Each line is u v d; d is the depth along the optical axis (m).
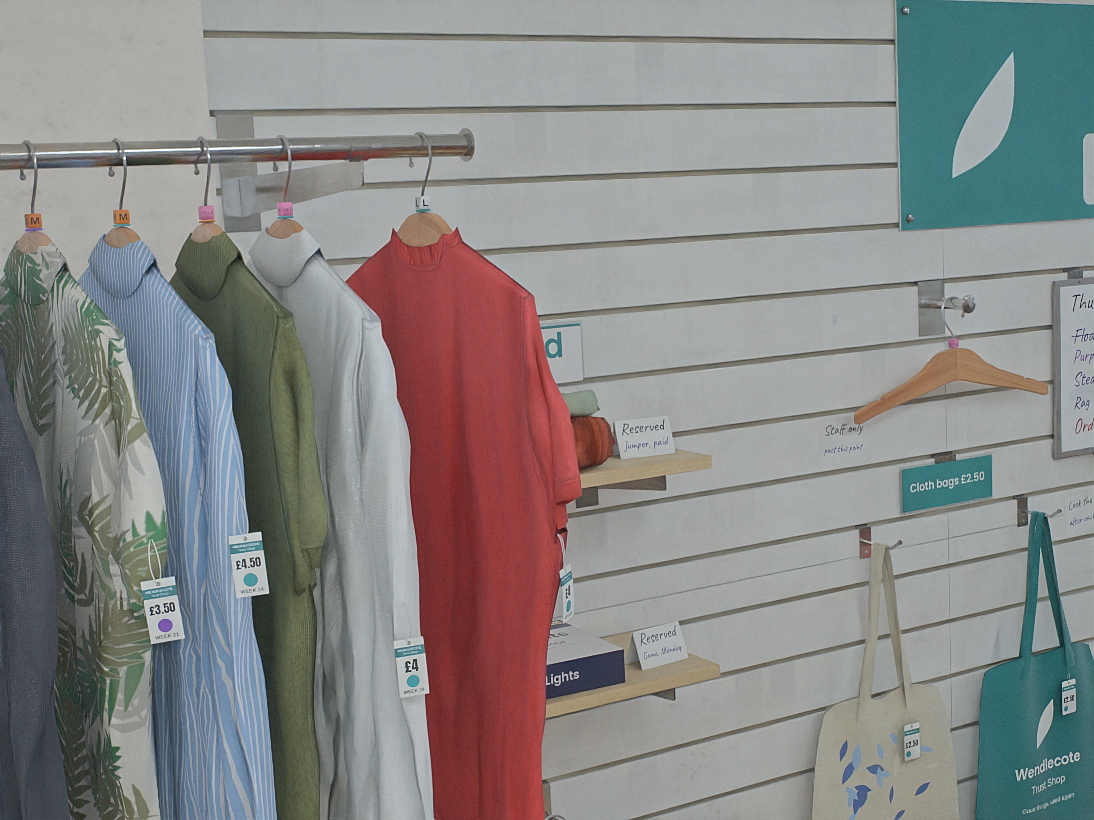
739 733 2.462
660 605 2.357
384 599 1.437
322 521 1.376
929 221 2.553
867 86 2.469
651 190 2.281
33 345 1.485
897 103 2.497
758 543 2.443
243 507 1.328
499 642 1.611
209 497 1.338
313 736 1.457
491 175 2.147
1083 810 2.811
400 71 2.065
